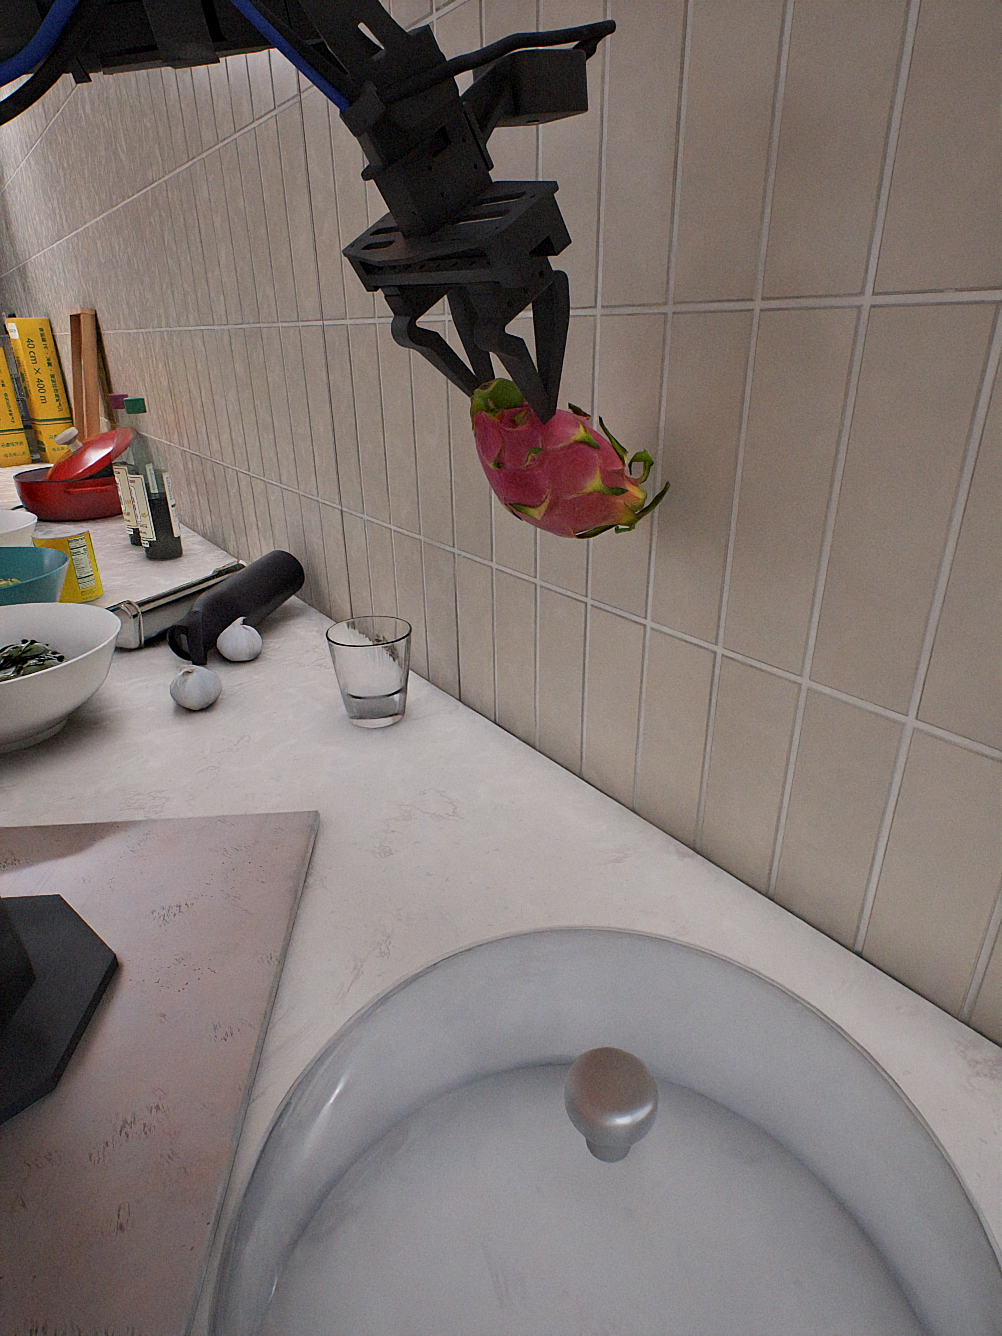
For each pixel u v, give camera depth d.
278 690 0.850
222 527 1.391
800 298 0.409
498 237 0.330
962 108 0.328
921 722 0.414
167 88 1.068
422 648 0.866
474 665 0.782
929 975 0.447
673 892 0.537
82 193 1.606
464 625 0.778
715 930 0.503
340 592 1.019
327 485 0.966
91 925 0.500
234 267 1.033
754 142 0.406
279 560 1.055
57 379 2.356
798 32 0.375
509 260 0.337
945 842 0.418
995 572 0.364
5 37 0.275
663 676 0.564
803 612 0.454
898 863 0.445
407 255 0.369
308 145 0.790
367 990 0.460
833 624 0.440
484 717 0.786
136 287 1.452
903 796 0.432
